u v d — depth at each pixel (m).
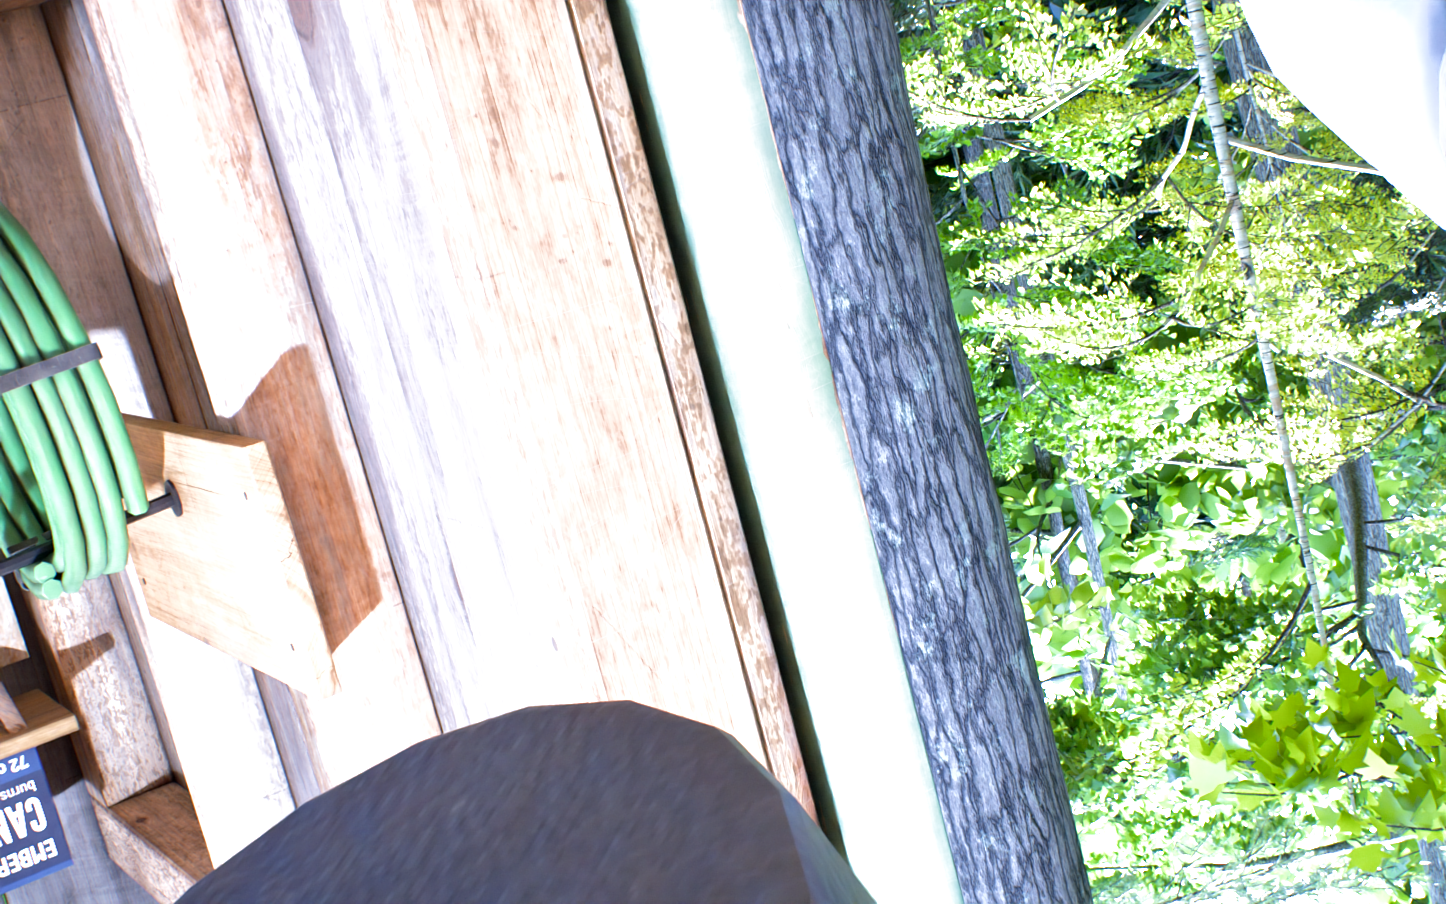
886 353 4.784
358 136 1.525
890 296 4.771
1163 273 18.121
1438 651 6.884
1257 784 5.605
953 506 4.872
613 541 1.216
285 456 1.716
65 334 1.652
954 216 33.750
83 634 2.759
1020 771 4.992
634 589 1.224
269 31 1.611
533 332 1.185
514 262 1.177
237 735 2.275
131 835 2.689
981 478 4.932
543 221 1.184
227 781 2.273
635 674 1.228
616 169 1.205
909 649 4.921
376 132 1.493
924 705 4.946
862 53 4.720
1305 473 18.748
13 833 2.553
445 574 1.667
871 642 1.215
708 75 1.161
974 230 17.160
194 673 2.250
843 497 1.200
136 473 1.689
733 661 1.258
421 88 1.159
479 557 1.590
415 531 1.695
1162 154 36.722
